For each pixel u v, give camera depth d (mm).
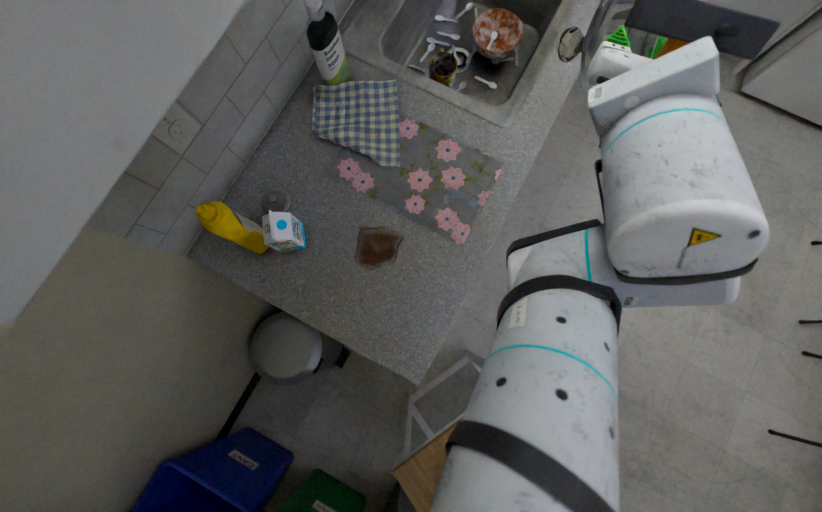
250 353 1210
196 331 931
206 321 952
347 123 789
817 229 1684
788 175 1733
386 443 1528
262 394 1567
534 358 232
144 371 815
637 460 1509
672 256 249
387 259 744
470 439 199
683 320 1612
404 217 761
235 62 627
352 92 805
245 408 1557
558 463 170
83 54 167
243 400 1512
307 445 1528
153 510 1130
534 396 206
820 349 1586
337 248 750
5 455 588
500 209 763
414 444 1526
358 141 774
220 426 1423
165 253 697
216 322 1003
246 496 1098
